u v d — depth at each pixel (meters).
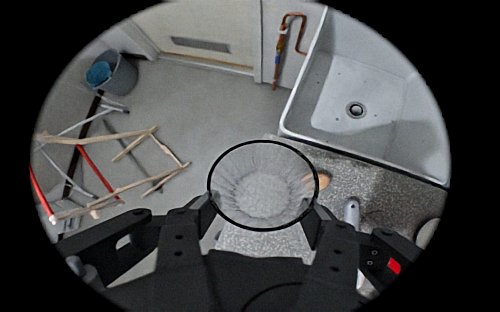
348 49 0.636
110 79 1.139
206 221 0.104
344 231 0.071
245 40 0.971
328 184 0.341
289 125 0.722
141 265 1.384
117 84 1.227
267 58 0.962
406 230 0.351
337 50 0.665
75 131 1.333
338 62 0.699
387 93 0.677
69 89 1.119
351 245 0.054
